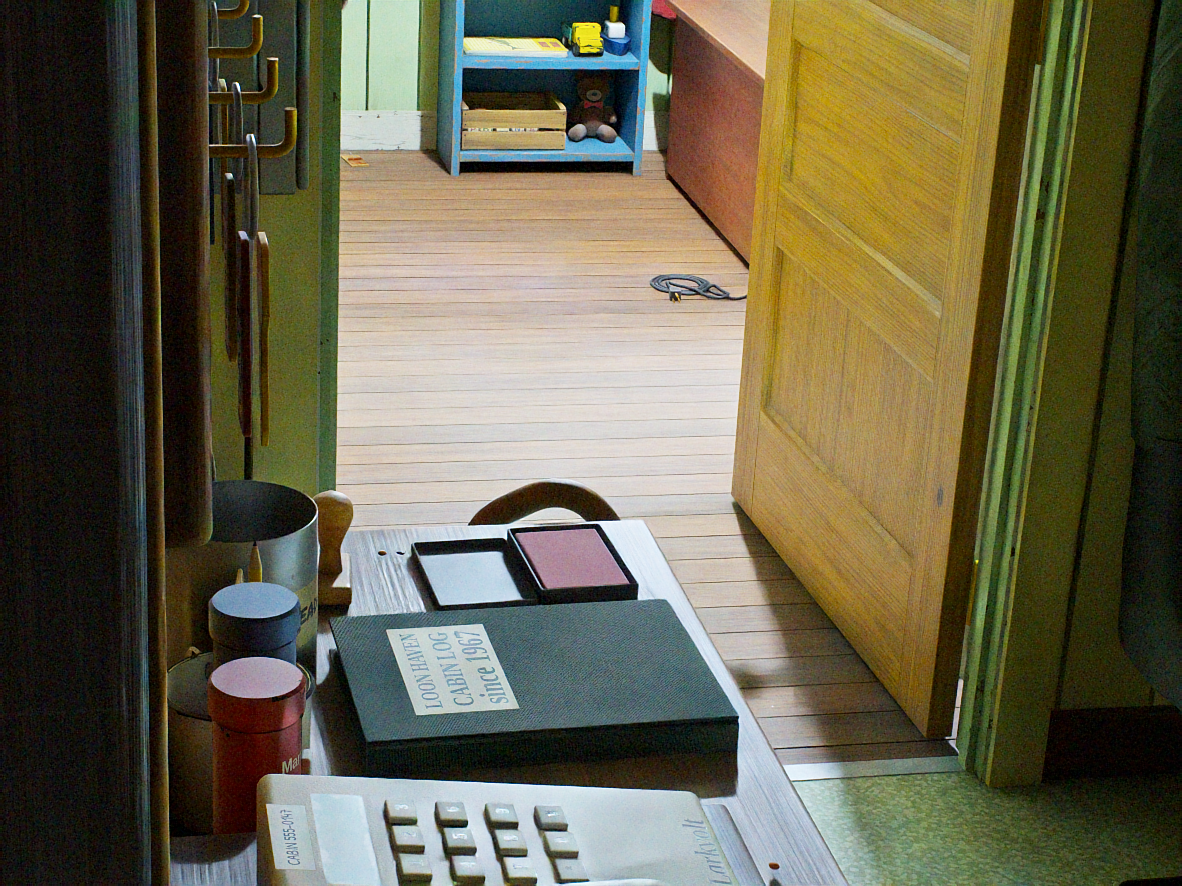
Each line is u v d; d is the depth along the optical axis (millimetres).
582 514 1806
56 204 311
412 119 6124
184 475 580
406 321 4832
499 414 4353
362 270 5145
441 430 4260
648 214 5690
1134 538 2955
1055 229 2859
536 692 1464
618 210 5709
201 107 547
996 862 2953
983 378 3035
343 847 941
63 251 314
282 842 937
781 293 3750
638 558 1722
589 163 6121
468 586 1654
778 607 3626
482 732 1412
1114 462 3000
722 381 4587
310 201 2642
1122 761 3170
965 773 3164
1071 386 2929
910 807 3071
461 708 1438
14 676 336
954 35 3052
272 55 1382
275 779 984
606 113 6095
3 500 325
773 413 3800
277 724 1112
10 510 326
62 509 328
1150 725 3157
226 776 1125
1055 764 3149
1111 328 2933
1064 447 2960
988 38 2924
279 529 1507
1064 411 2941
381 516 3878
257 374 2706
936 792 3111
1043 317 2901
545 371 4589
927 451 3172
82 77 306
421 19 6041
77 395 322
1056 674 3104
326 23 2584
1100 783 3158
